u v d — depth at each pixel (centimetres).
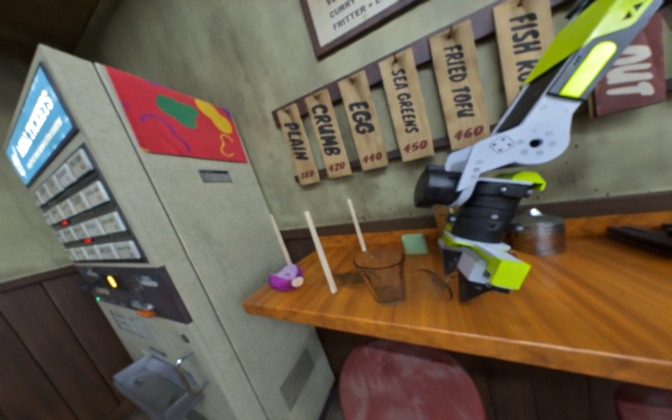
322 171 56.3
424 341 22.6
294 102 53.6
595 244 33.8
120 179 36.2
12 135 50.1
